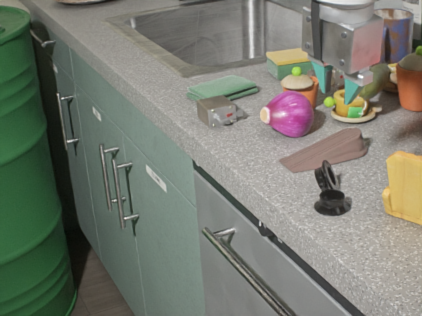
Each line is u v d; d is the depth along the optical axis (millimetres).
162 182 1376
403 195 780
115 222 1835
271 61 1263
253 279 954
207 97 1142
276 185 897
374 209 827
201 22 1804
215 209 1135
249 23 1853
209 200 1151
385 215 813
